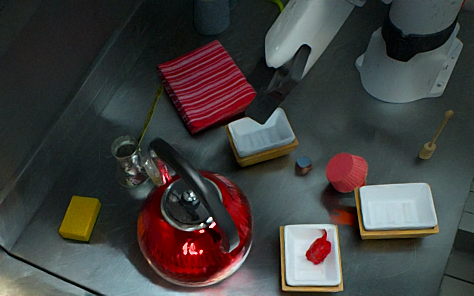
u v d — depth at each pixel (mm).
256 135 865
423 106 849
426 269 718
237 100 920
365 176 757
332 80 917
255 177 854
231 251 717
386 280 723
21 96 793
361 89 894
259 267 775
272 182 842
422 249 733
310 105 901
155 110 977
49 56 818
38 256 874
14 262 879
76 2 830
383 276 727
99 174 931
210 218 687
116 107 1003
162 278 802
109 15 930
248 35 1019
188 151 912
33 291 842
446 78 854
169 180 748
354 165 744
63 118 891
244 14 1051
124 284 812
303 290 707
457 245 1604
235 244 662
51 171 918
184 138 928
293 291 742
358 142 843
